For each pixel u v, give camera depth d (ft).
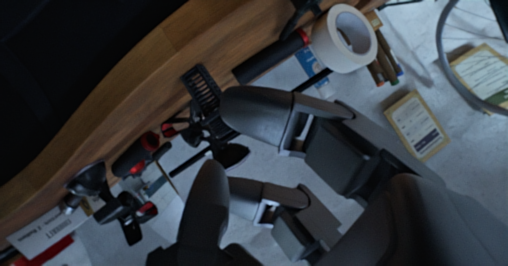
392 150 0.222
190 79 0.696
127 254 5.632
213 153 1.197
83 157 0.630
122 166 1.146
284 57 1.068
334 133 0.251
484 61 2.809
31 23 0.573
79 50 0.581
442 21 2.351
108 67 0.587
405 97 3.109
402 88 3.250
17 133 0.656
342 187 0.245
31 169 0.560
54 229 0.981
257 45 0.903
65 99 0.616
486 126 2.766
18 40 0.587
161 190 11.122
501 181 2.586
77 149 0.532
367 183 0.280
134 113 0.648
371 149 0.226
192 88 0.642
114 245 5.397
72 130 0.521
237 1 0.439
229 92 0.303
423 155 2.921
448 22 3.103
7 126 0.653
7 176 0.696
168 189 11.751
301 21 0.948
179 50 0.466
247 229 3.682
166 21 0.454
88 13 0.557
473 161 2.748
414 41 3.228
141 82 0.484
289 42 1.034
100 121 0.509
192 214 0.209
